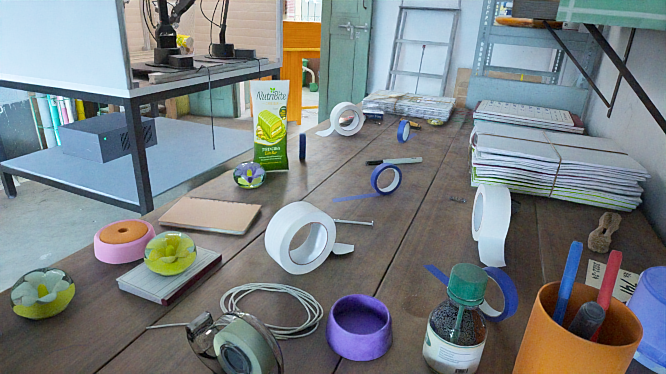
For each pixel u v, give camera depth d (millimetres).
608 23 335
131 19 2860
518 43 1452
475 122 1288
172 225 609
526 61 2946
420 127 1193
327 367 378
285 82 777
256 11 2592
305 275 511
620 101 1064
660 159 745
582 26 1845
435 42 2955
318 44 3822
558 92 1380
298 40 3724
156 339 398
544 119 1200
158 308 440
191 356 381
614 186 719
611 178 716
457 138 1137
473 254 575
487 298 484
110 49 1522
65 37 1598
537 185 764
